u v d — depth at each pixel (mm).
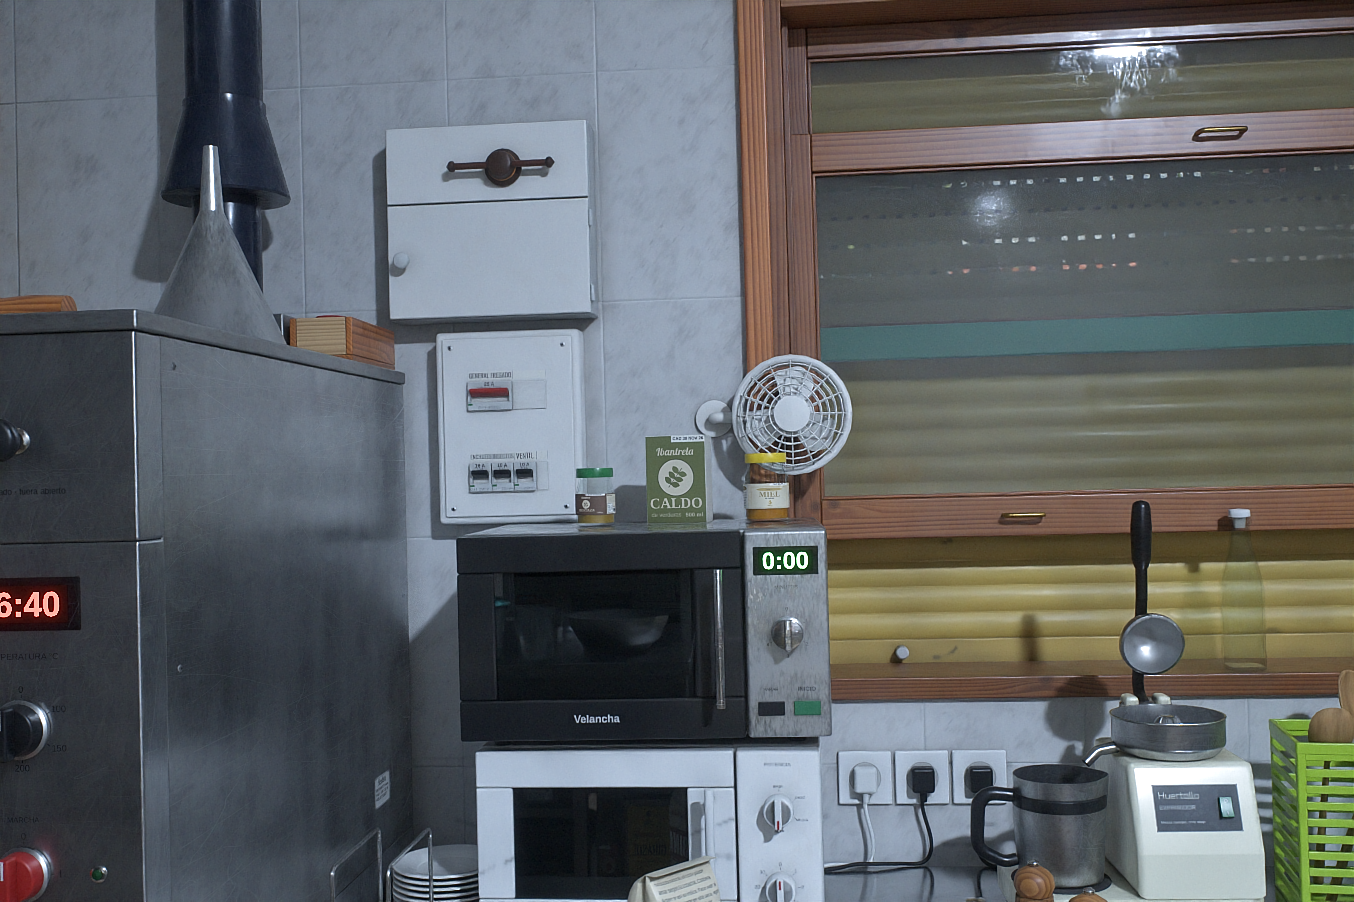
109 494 1291
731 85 2167
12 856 1276
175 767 1349
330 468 1824
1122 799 1790
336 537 1840
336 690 1823
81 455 1294
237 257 1811
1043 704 2109
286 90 2233
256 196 2067
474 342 2140
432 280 2131
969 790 2109
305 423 1735
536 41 2196
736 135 2165
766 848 1723
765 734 1717
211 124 2014
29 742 1272
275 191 2046
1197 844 1724
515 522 2137
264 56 2237
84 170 2262
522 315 2125
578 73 2190
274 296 2230
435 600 2198
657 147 2176
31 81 2273
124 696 1287
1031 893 1581
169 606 1346
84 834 1288
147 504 1307
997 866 1920
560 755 1753
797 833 1719
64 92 2267
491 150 2125
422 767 2196
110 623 1289
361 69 2222
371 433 2005
